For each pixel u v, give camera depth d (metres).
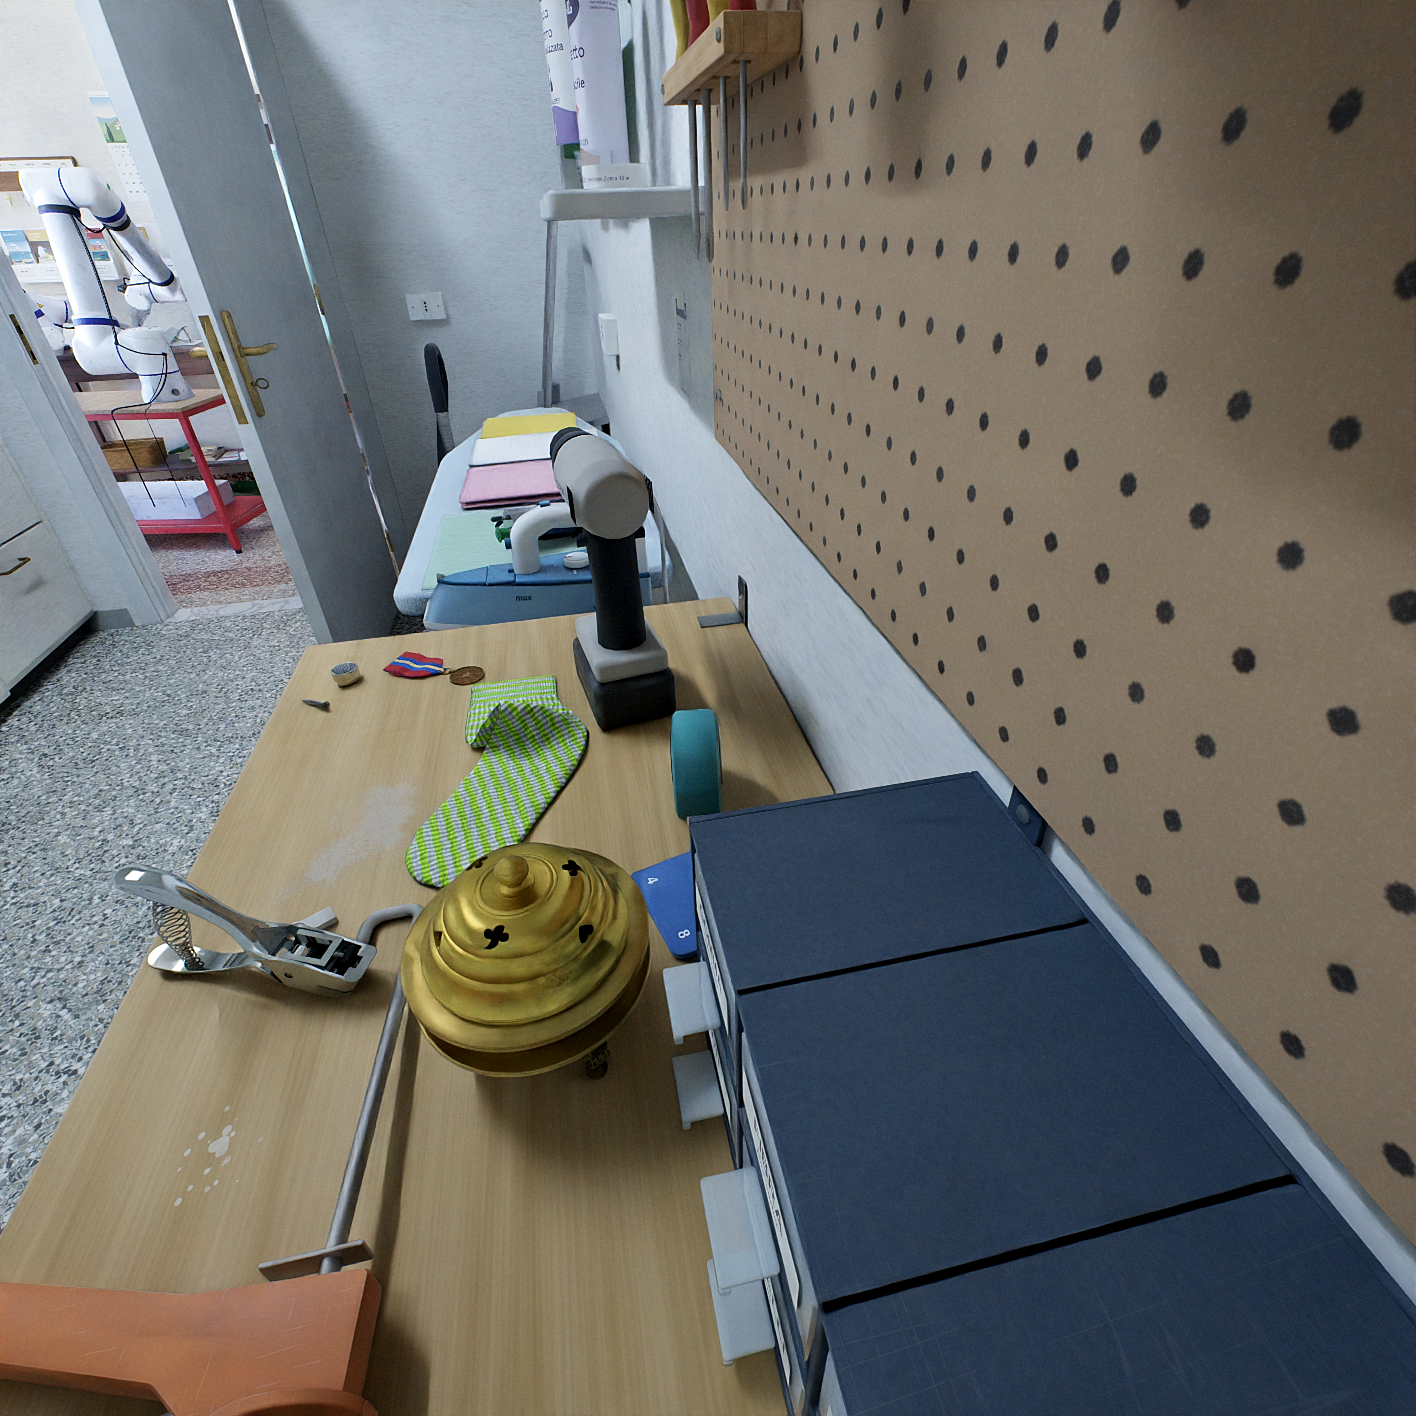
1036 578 0.238
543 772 0.562
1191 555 0.177
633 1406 0.265
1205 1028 0.222
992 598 0.265
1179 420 0.175
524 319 2.579
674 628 0.764
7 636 2.355
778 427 0.492
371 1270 0.302
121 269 3.758
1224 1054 0.216
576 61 0.784
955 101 0.245
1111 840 0.220
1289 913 0.164
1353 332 0.134
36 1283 0.301
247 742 2.201
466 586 0.859
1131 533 0.195
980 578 0.271
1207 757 0.180
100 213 3.032
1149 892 0.207
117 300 3.828
